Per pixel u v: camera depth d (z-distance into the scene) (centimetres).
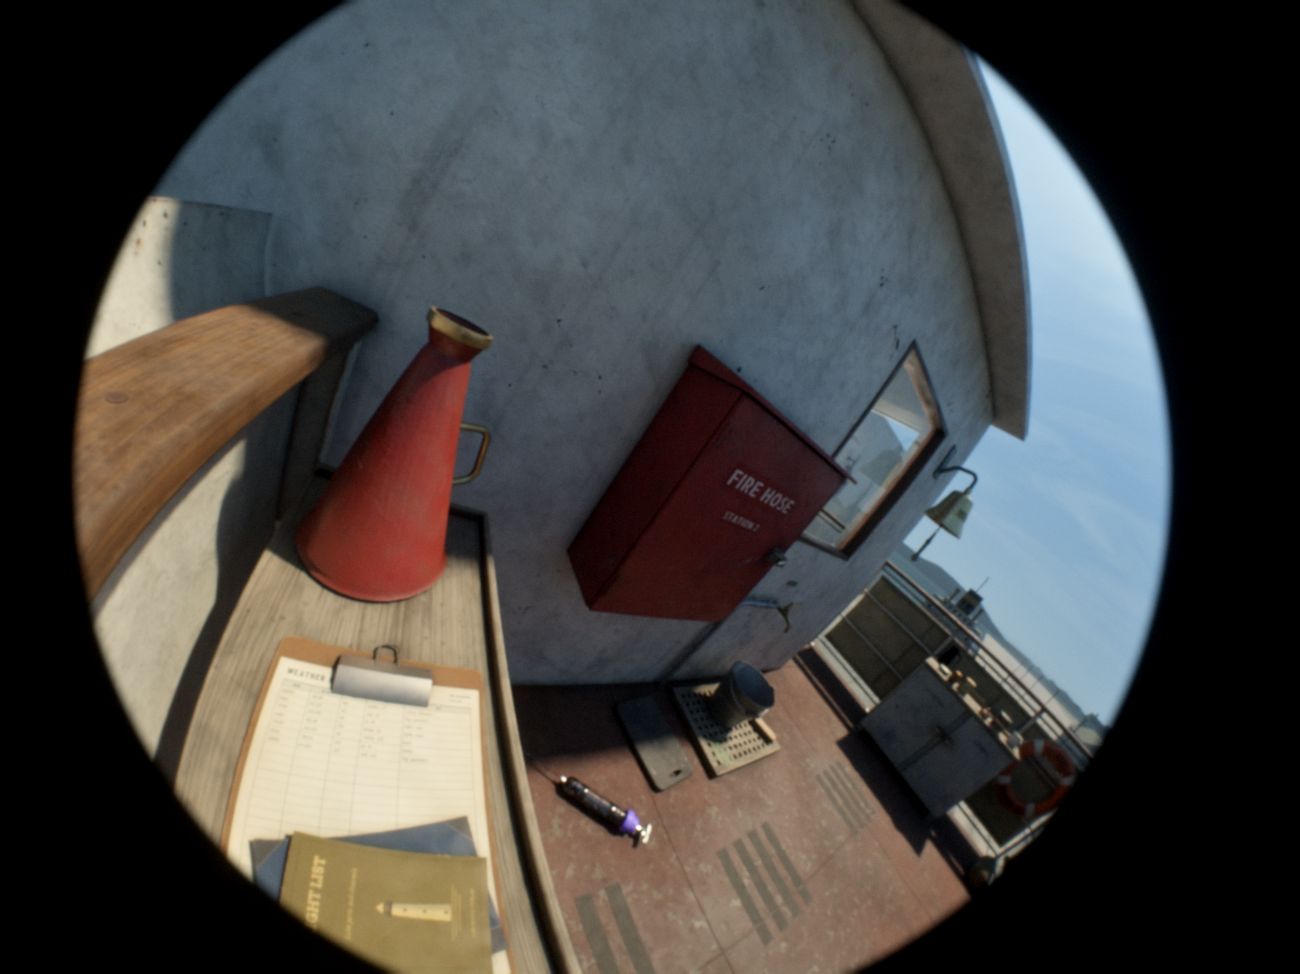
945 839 146.8
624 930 67.8
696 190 62.6
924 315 106.1
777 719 194.0
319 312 38.6
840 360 101.6
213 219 26.2
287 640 28.8
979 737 158.0
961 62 40.6
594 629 127.2
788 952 70.5
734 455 73.0
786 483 85.2
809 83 55.0
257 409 21.9
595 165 54.6
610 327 72.0
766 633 194.8
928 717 188.7
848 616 306.9
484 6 33.6
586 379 76.2
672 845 99.9
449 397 37.7
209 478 27.3
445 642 41.2
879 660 270.4
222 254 30.8
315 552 37.0
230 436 18.7
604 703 144.5
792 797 142.9
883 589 289.6
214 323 22.2
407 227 49.7
